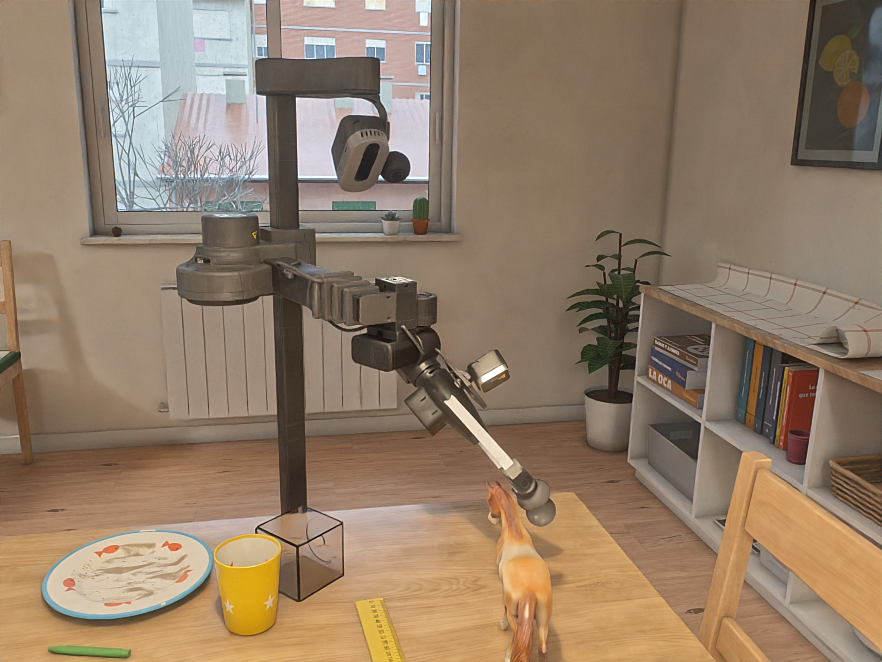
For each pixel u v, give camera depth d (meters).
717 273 2.863
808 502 0.892
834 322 2.226
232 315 3.107
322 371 3.244
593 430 3.315
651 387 2.837
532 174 3.343
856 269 2.354
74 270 3.050
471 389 0.962
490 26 3.152
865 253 2.315
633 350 3.659
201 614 0.891
